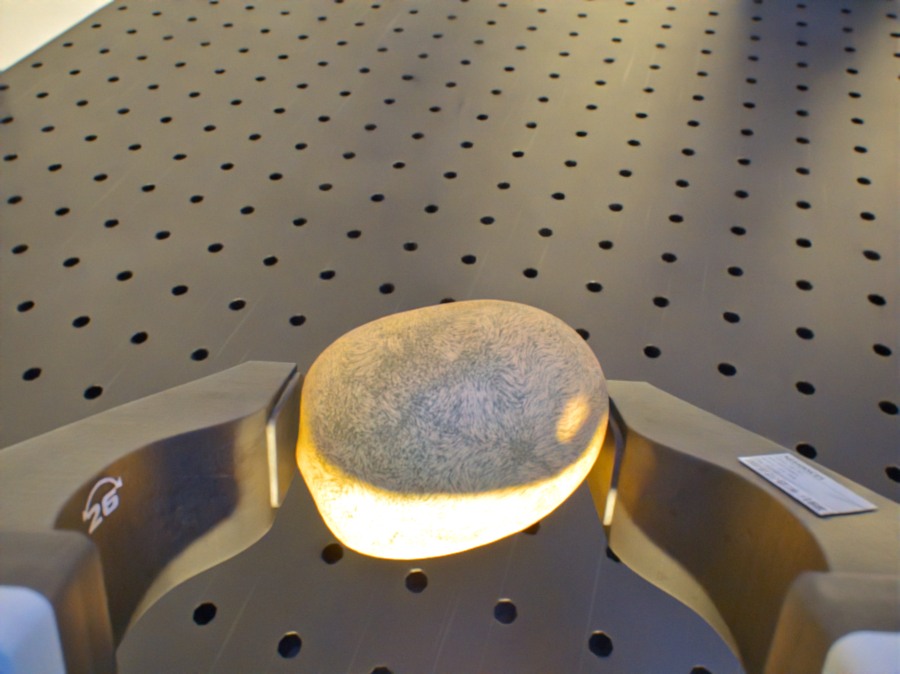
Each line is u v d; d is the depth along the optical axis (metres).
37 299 0.250
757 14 0.399
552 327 0.094
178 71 0.362
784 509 0.075
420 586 0.190
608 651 0.172
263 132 0.322
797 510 0.074
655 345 0.232
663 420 0.098
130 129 0.325
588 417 0.091
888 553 0.067
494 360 0.087
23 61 0.371
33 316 0.244
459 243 0.268
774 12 0.401
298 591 0.177
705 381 0.221
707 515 0.087
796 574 0.072
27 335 0.238
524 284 0.252
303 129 0.324
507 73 0.357
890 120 0.323
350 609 0.174
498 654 0.167
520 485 0.088
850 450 0.204
